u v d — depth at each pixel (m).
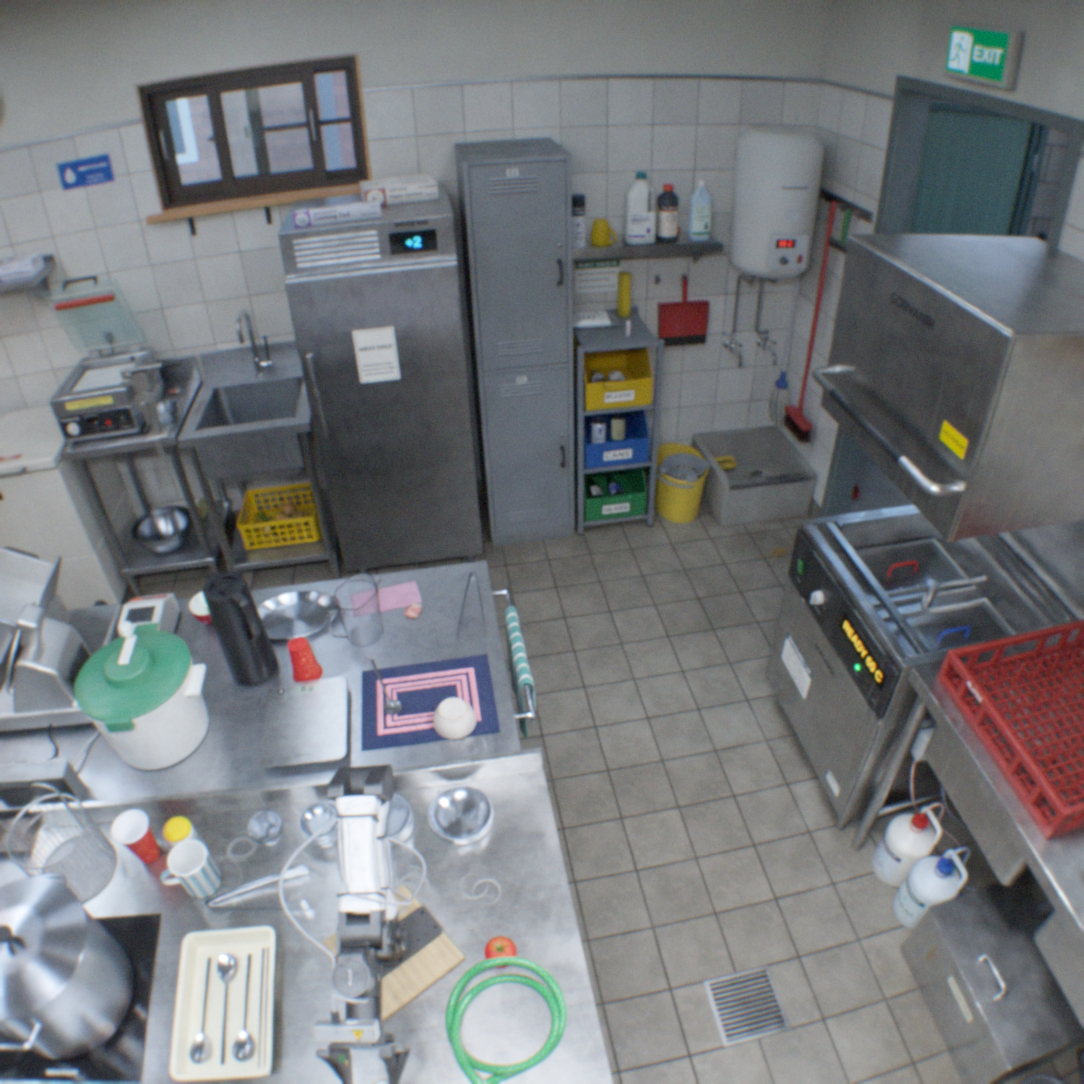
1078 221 1.853
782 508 3.773
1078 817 1.431
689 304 3.582
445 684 1.852
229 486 3.696
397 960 1.276
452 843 1.495
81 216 2.794
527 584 3.447
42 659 1.608
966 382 1.474
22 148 2.572
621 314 3.425
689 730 2.775
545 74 2.861
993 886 1.927
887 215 2.798
